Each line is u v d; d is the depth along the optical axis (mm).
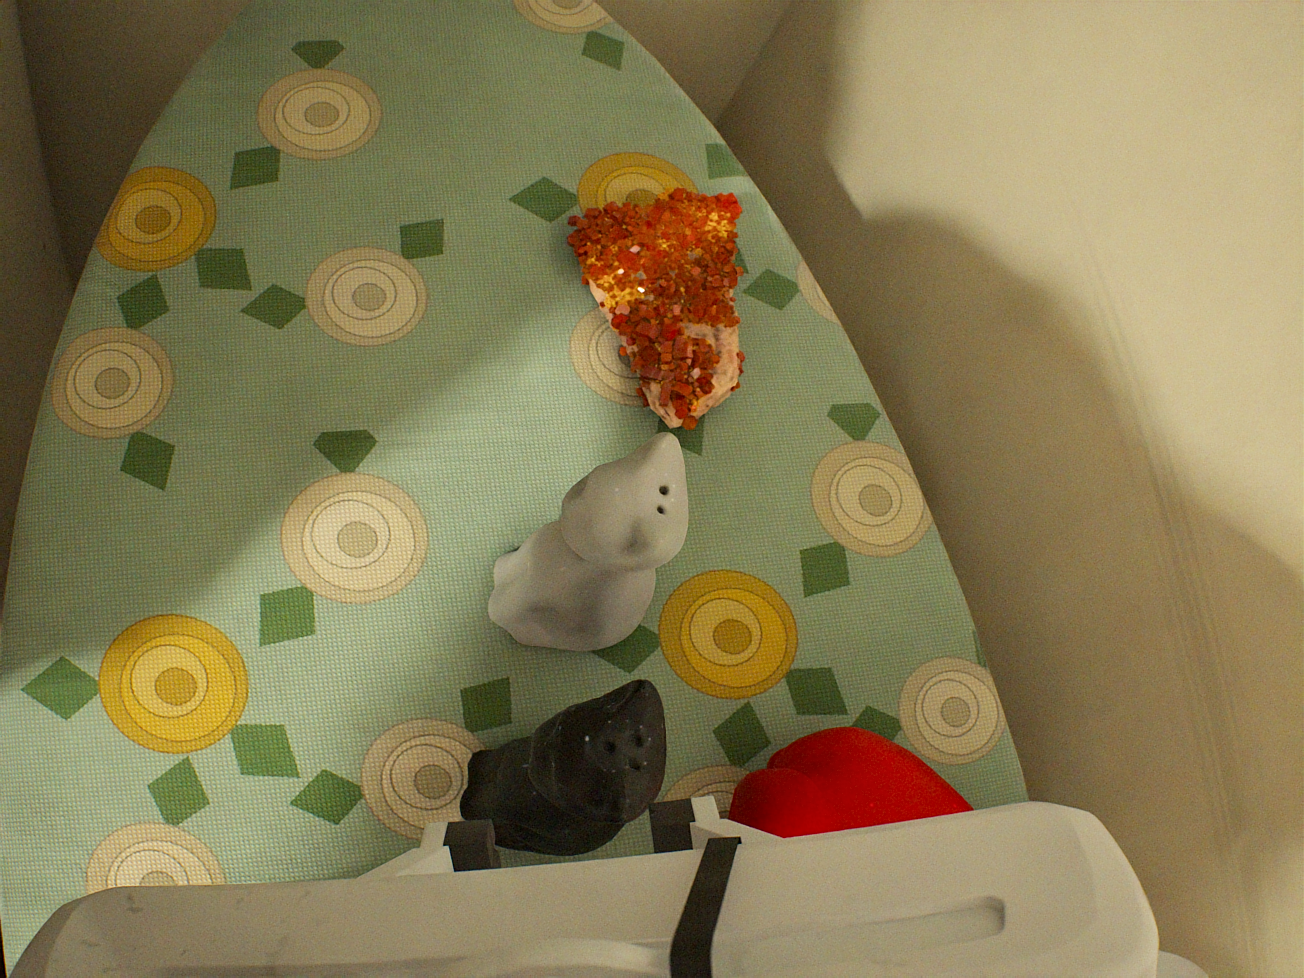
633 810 305
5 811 365
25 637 385
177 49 673
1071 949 187
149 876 370
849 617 463
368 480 435
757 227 511
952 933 203
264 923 222
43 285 724
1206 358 441
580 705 327
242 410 431
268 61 481
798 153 745
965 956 190
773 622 455
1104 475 506
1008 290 559
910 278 640
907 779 376
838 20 679
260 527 419
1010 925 198
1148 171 459
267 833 385
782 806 375
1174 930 467
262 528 419
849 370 499
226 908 229
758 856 237
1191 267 443
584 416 463
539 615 411
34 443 408
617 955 183
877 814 370
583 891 230
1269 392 411
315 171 469
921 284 630
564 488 452
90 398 417
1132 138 464
